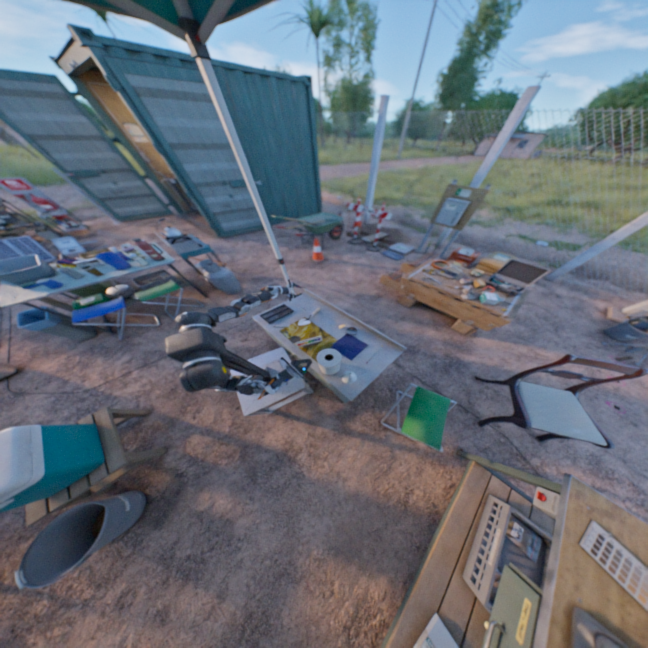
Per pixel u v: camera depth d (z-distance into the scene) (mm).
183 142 2426
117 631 798
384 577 915
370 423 1397
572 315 2328
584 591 496
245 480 1151
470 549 869
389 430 1368
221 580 895
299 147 3434
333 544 984
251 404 1074
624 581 505
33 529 989
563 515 598
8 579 880
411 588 804
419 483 1166
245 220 3621
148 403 1450
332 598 870
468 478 1049
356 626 823
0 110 2550
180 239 2129
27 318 1599
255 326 2043
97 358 1711
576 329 2158
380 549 976
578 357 998
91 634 792
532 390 1205
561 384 1666
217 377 522
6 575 887
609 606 481
